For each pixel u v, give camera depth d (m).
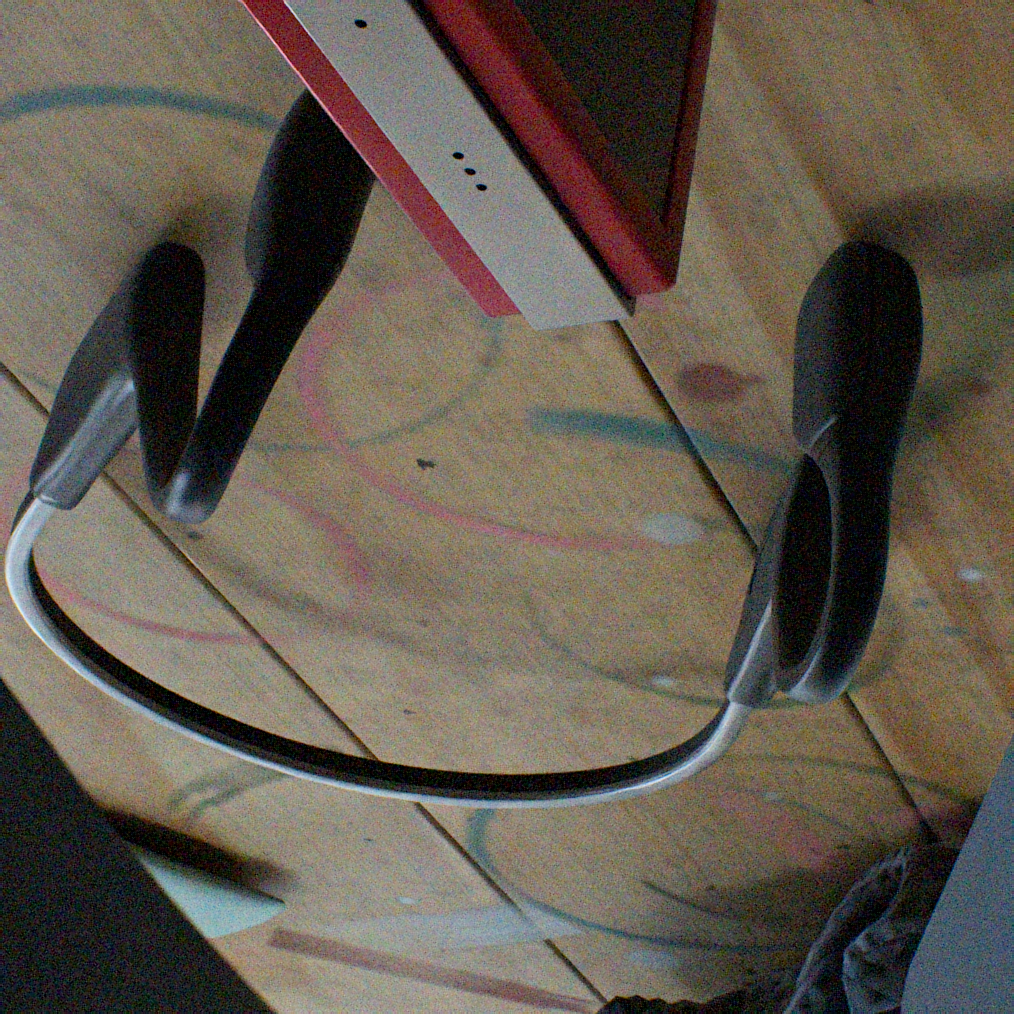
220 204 0.329
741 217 0.315
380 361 0.354
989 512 0.363
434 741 0.455
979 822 0.142
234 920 0.526
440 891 0.514
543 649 0.419
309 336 0.352
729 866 0.482
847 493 0.295
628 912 0.509
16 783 0.054
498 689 0.434
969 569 0.376
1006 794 0.139
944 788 0.440
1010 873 0.137
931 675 0.406
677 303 0.332
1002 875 0.138
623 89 0.231
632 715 0.435
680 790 0.457
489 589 0.405
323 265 0.285
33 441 0.387
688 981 0.535
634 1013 0.490
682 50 0.244
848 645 0.297
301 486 0.386
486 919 0.523
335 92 0.219
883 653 0.403
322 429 0.371
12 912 0.051
